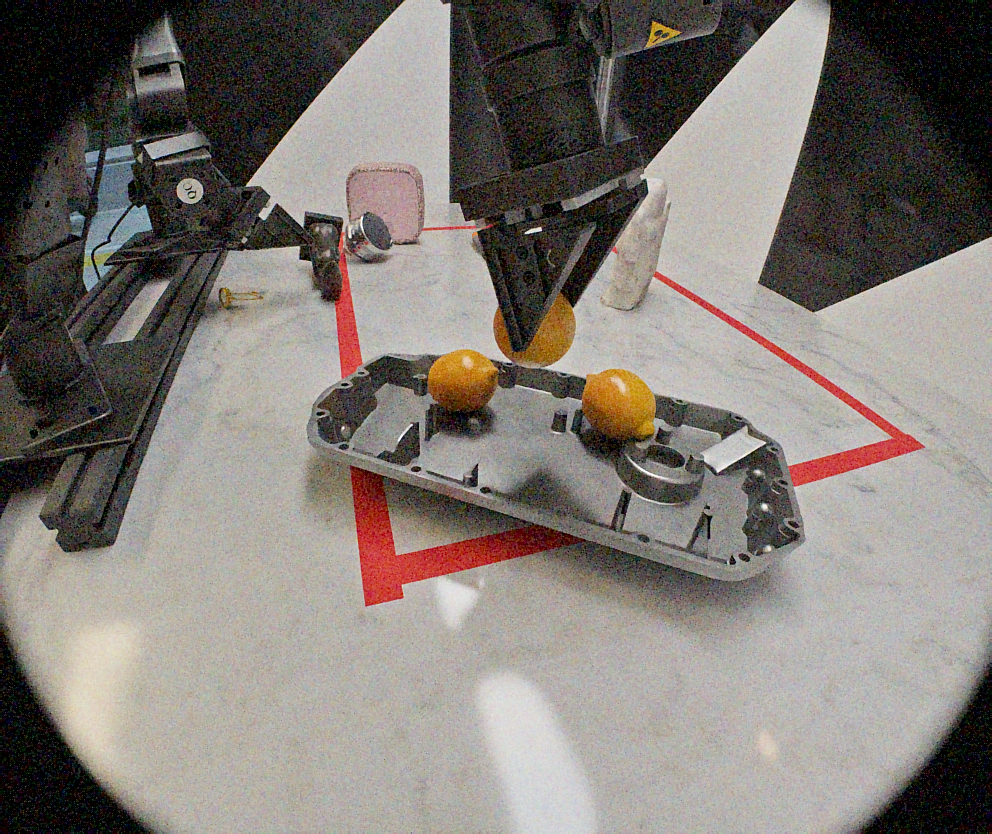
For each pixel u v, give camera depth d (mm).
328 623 279
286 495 361
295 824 193
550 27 206
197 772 204
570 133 231
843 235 665
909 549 344
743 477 400
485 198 245
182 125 460
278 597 290
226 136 957
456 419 446
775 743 231
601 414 396
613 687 257
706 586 314
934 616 293
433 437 422
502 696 251
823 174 672
